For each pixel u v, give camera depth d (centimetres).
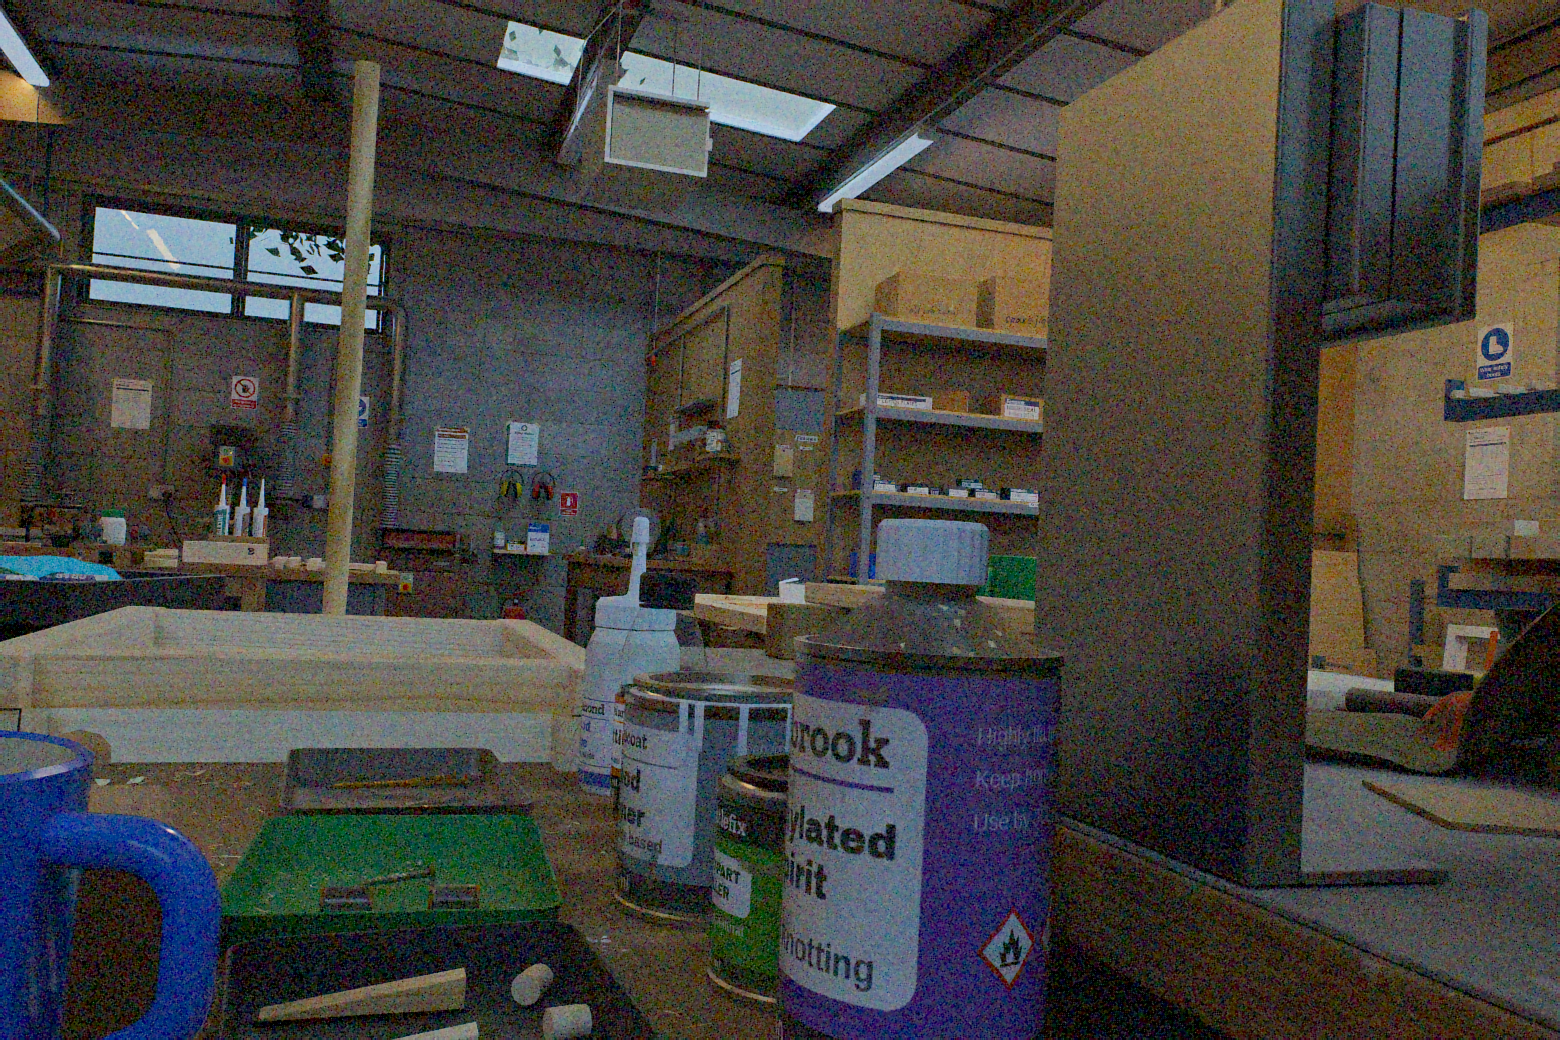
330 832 58.1
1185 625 36.7
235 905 47.1
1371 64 33.9
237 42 706.5
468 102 769.9
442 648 130.8
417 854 58.7
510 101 759.0
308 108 731.8
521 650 116.1
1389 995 28.5
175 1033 27.6
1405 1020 28.1
